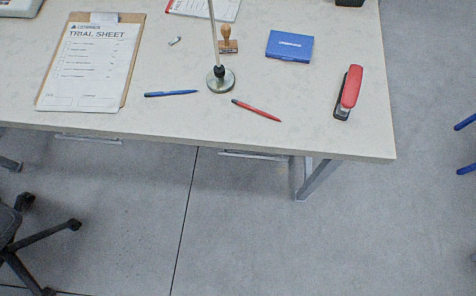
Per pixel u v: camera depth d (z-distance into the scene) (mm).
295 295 1205
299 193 1297
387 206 1357
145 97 670
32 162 1454
